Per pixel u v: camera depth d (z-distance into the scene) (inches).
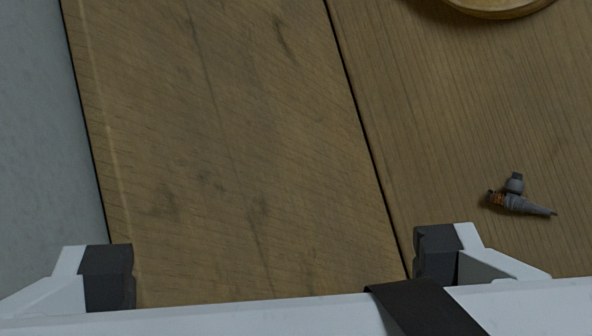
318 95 24.98
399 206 26.81
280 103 22.00
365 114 27.64
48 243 12.67
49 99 13.93
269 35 23.03
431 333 6.66
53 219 12.97
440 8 27.90
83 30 14.88
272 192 19.58
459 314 6.98
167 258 14.64
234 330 6.89
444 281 9.07
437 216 26.52
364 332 6.95
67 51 14.88
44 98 13.82
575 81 26.59
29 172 12.85
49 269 12.49
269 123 20.86
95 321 6.91
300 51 24.90
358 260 23.15
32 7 14.40
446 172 26.75
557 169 26.13
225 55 19.89
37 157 13.14
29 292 7.88
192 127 17.15
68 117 14.23
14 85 13.25
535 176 26.21
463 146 26.82
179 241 15.18
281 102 22.09
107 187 14.18
